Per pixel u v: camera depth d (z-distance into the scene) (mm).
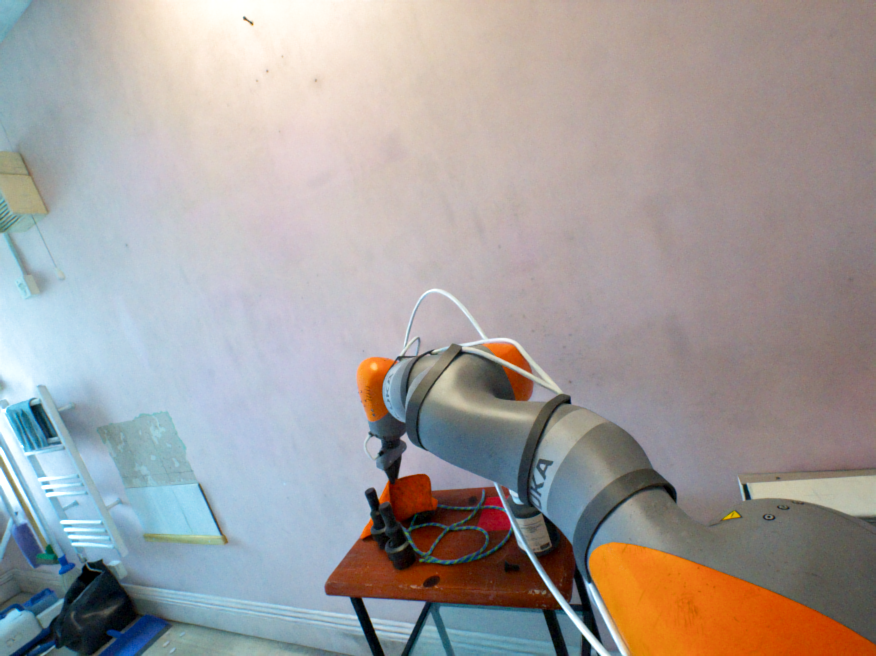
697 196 766
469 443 506
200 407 1565
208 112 1161
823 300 735
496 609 1145
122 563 2245
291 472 1458
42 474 2157
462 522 977
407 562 892
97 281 1603
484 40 835
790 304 756
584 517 387
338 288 1152
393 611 1448
